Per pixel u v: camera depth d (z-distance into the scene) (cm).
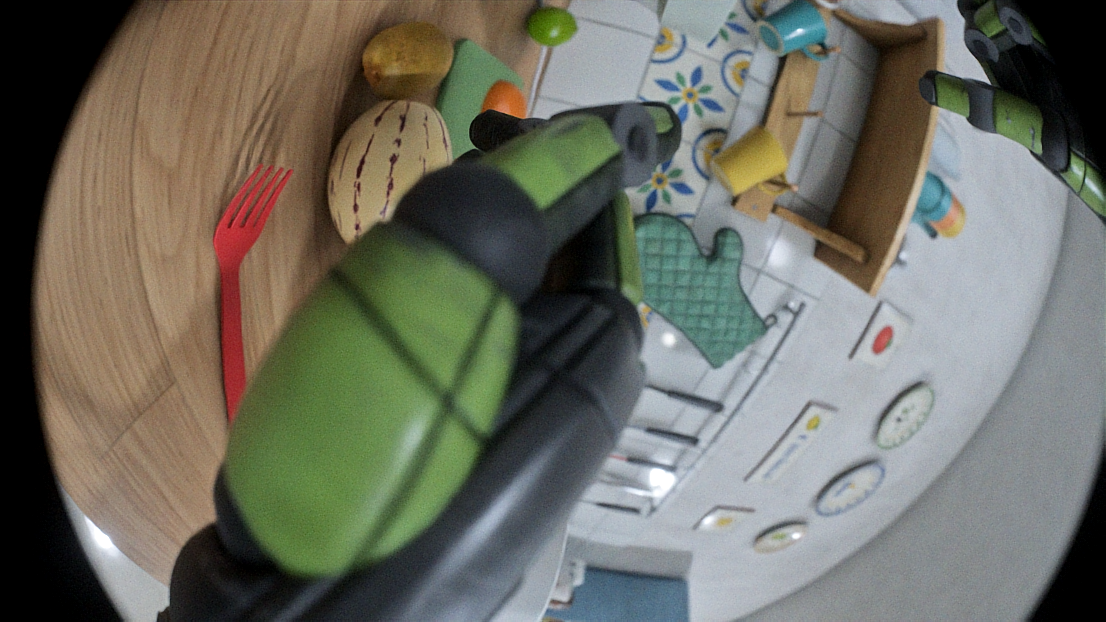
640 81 41.9
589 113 5.2
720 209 49.2
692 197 48.9
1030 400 35.3
